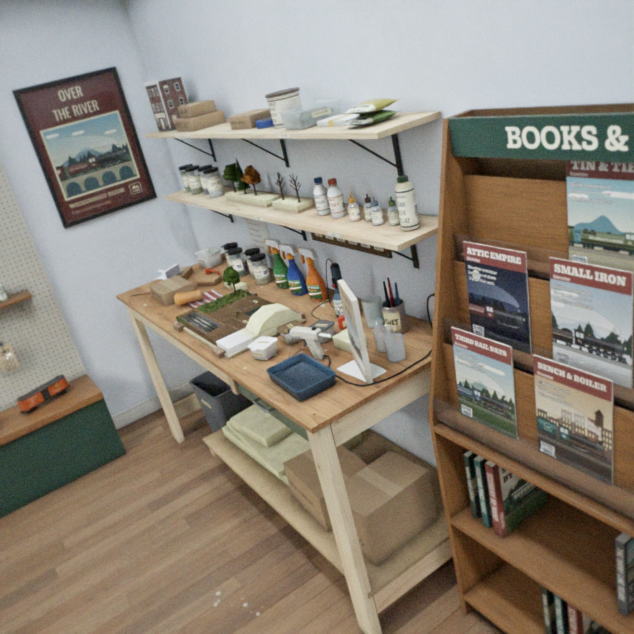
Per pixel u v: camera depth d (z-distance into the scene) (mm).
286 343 2379
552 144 1457
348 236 2053
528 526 1957
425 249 2150
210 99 3040
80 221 3546
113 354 3836
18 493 3376
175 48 3138
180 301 2937
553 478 1613
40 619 2642
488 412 1784
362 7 1942
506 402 1708
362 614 2186
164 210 3814
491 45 1612
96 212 3595
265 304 2676
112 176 3600
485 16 1593
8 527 3268
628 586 1583
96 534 3066
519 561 1845
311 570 2569
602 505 1497
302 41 2260
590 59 1412
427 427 2583
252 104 2728
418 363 2035
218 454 3066
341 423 1902
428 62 1810
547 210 1576
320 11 2114
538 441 1656
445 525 2333
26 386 3569
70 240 3560
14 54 3214
